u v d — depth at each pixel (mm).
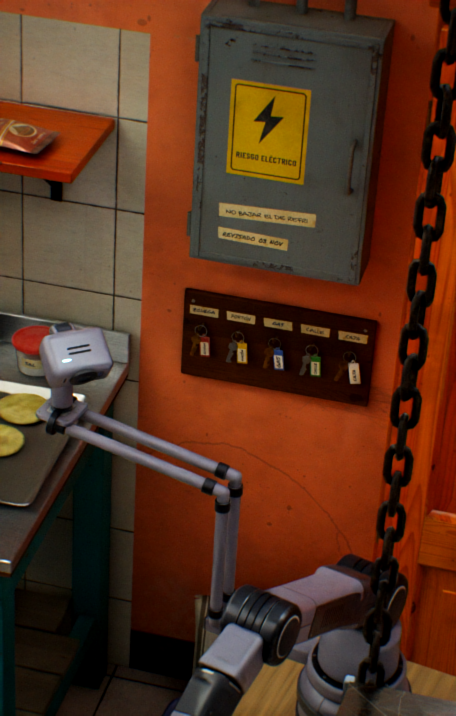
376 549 3155
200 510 3910
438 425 2965
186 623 4082
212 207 3397
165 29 3359
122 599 4093
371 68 3175
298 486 3813
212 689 2068
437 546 3087
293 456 3777
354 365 3587
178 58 3382
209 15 3203
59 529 4035
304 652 2605
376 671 1159
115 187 3556
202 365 3699
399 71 3287
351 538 3847
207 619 2656
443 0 928
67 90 3474
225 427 3782
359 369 3610
